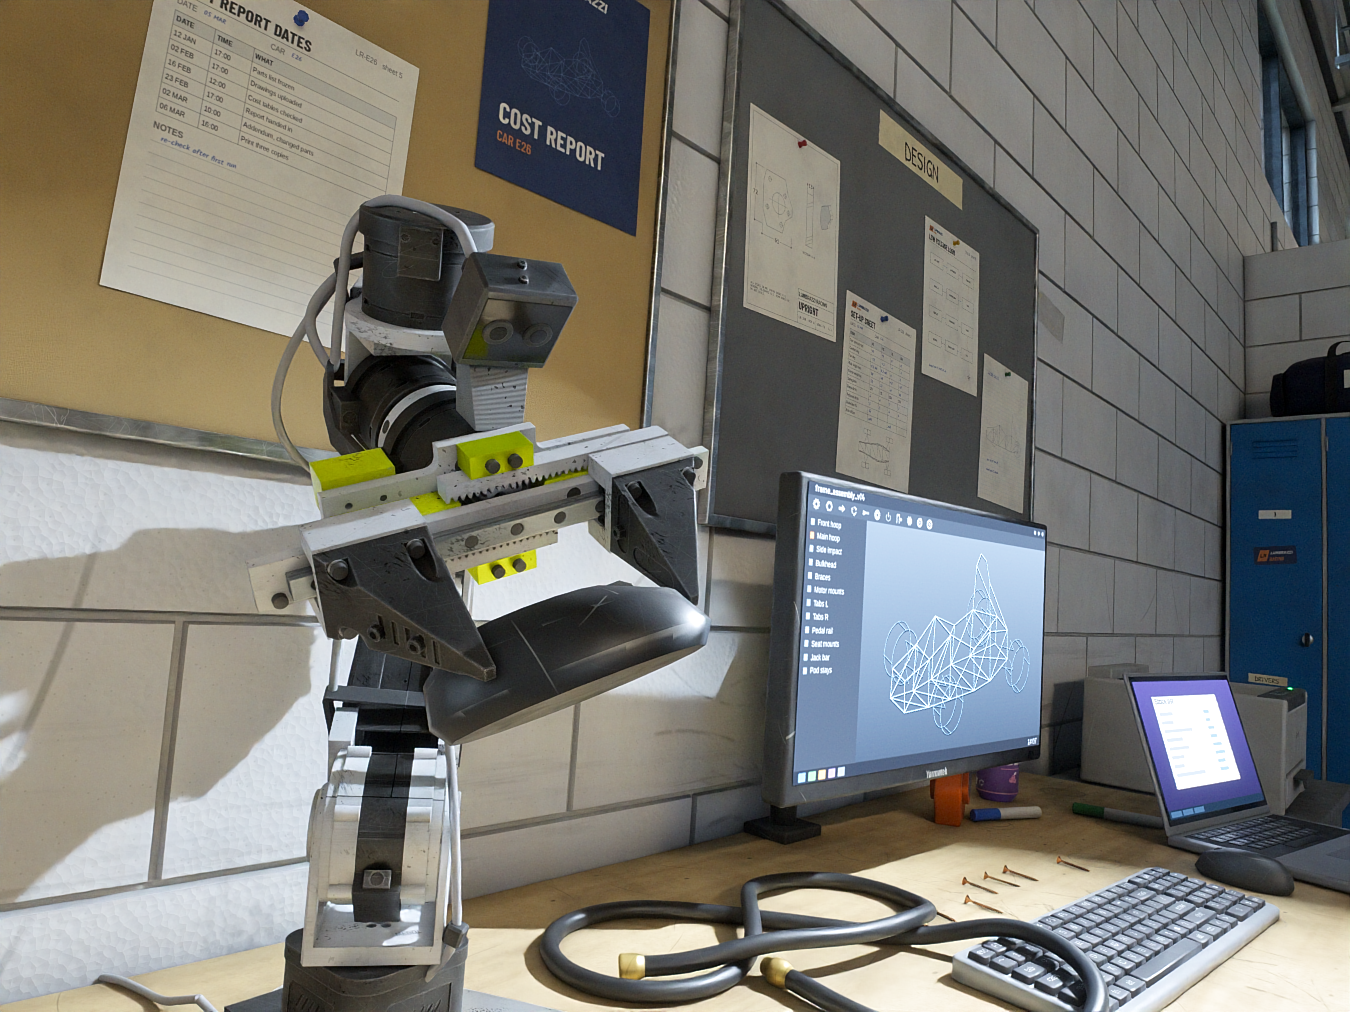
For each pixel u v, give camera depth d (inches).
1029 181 73.37
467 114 32.23
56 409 22.51
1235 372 133.31
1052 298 76.51
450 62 31.72
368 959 18.58
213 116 25.65
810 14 49.87
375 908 18.51
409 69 30.45
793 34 47.63
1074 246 81.06
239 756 26.43
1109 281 88.45
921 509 37.99
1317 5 208.06
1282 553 117.21
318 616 12.85
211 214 25.59
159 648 24.89
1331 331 130.71
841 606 33.92
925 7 60.37
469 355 13.77
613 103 37.57
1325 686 111.99
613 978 24.94
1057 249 77.76
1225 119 134.01
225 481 26.33
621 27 38.01
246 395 26.30
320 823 18.64
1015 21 72.28
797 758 31.89
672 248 40.98
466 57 32.23
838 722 33.60
